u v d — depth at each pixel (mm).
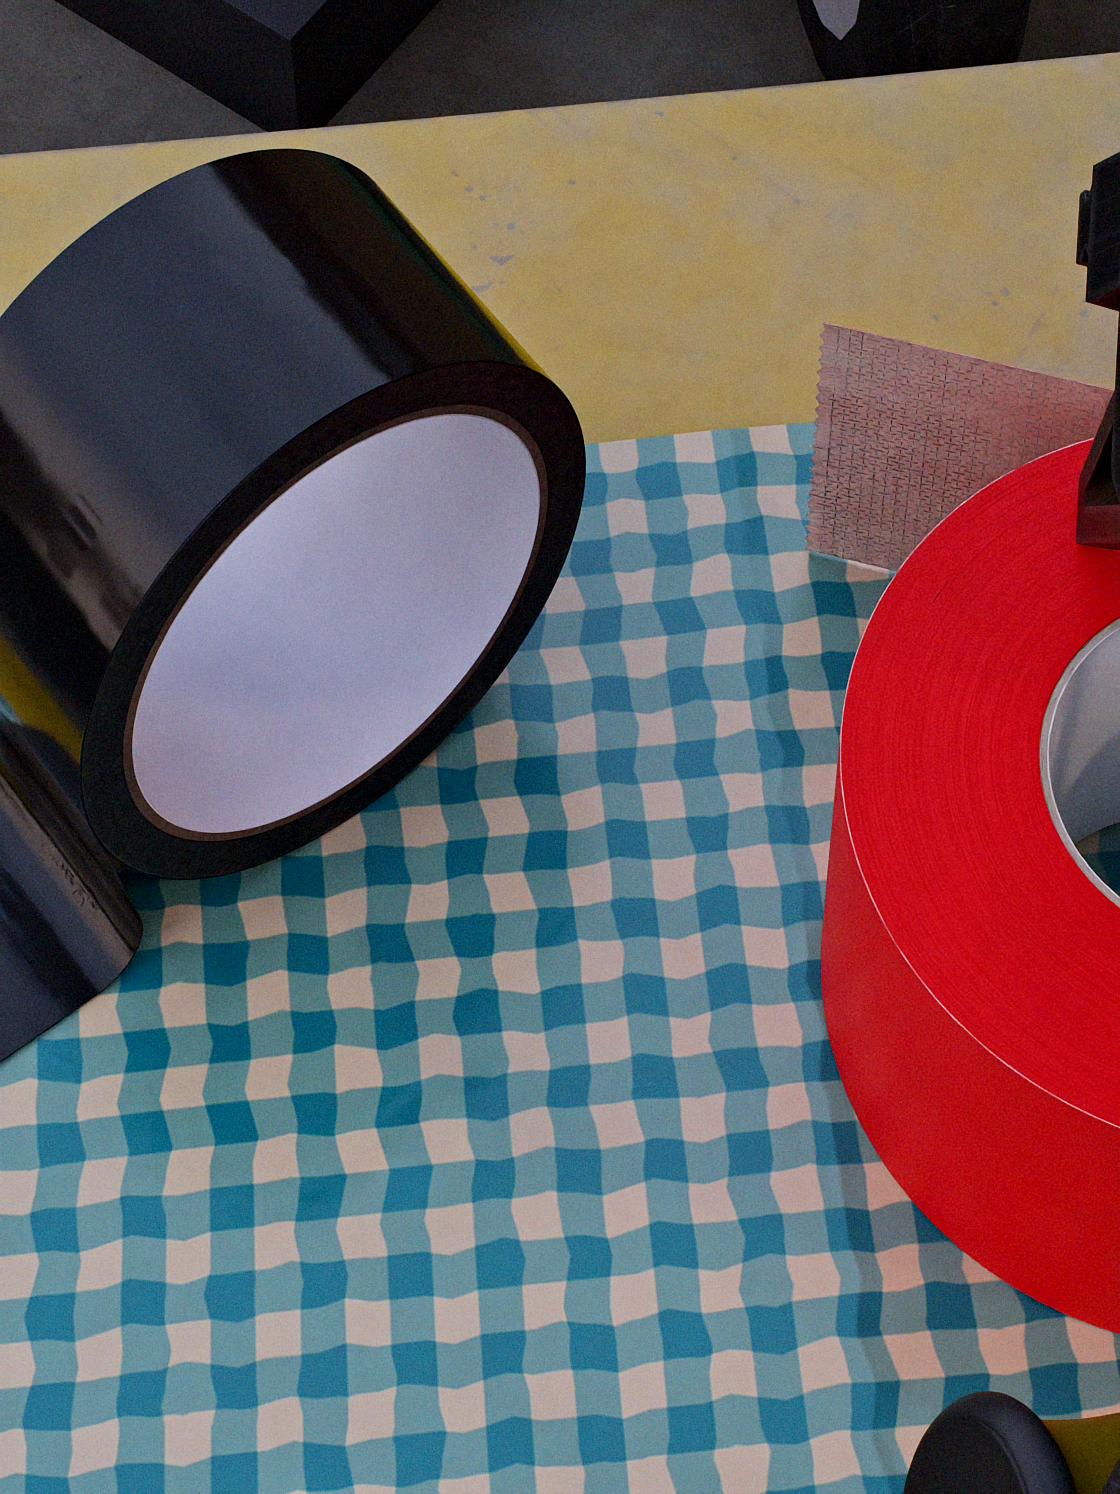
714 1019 562
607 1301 537
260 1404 529
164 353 510
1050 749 535
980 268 643
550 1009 563
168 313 513
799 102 664
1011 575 537
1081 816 571
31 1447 527
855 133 660
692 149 658
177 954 569
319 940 570
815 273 643
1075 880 509
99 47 1935
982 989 500
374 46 1911
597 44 1935
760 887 574
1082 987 500
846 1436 525
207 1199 547
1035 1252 526
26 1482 524
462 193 653
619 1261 541
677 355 633
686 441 622
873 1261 540
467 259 645
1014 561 538
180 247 519
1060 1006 498
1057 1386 530
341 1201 546
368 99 1915
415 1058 559
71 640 512
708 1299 537
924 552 539
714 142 659
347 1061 559
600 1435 526
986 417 568
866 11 1740
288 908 573
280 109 1880
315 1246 542
